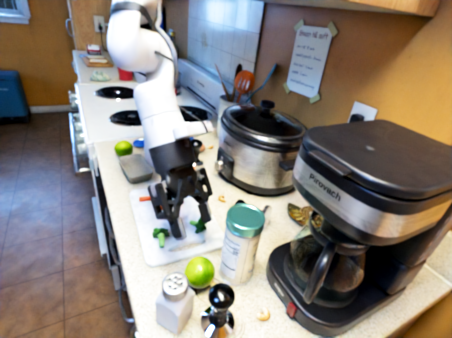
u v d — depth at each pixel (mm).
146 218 634
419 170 332
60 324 1271
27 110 3044
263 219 463
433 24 547
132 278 506
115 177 776
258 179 735
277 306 490
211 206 712
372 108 685
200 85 1435
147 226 612
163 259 539
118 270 1325
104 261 1594
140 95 441
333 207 357
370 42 667
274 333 448
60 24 2977
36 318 1282
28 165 2338
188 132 411
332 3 542
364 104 708
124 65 433
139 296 477
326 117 824
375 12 645
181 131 405
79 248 1654
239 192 781
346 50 728
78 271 1519
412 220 320
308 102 879
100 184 1059
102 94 1386
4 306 1312
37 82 3146
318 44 801
